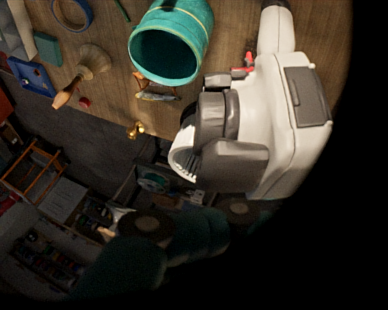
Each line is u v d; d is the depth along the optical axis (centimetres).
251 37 36.9
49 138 356.4
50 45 67.4
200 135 19.6
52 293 274.5
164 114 60.3
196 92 50.4
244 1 34.7
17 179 420.5
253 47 37.4
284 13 27.6
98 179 357.1
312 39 29.8
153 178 143.5
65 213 369.8
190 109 46.8
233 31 38.5
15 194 310.7
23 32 68.2
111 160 285.7
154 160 182.9
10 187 308.2
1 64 294.1
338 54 27.4
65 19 60.4
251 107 18.4
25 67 86.3
